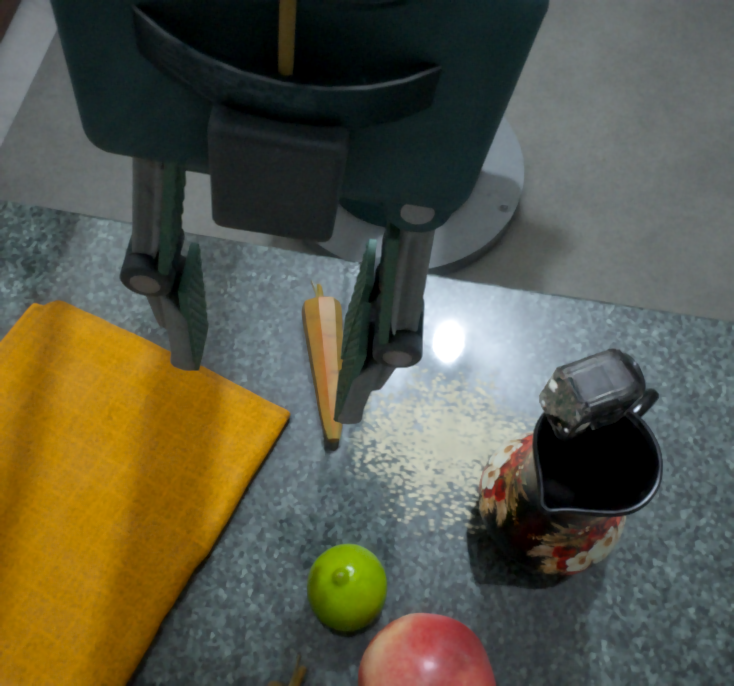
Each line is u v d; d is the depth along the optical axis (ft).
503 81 0.583
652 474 1.384
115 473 1.830
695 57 6.249
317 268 2.128
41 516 1.784
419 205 0.711
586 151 5.849
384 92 0.558
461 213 5.415
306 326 1.962
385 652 1.495
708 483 1.872
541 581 1.767
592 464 1.774
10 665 1.647
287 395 1.960
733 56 6.250
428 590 1.756
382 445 1.902
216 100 0.565
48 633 1.671
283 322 2.053
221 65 0.537
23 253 2.138
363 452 1.895
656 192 5.684
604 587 1.764
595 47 6.302
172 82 0.607
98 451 1.855
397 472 1.874
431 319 2.060
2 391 1.908
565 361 2.009
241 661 1.691
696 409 1.954
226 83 0.547
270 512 1.829
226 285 2.101
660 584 1.769
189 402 1.906
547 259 5.430
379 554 1.789
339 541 1.801
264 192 0.604
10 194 5.626
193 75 0.555
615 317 2.067
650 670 1.693
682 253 5.456
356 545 1.667
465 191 0.692
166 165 0.783
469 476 1.870
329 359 1.916
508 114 6.004
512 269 5.393
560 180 5.731
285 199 0.609
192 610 1.735
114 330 1.999
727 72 6.179
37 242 2.155
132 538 1.757
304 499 1.843
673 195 5.673
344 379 1.087
